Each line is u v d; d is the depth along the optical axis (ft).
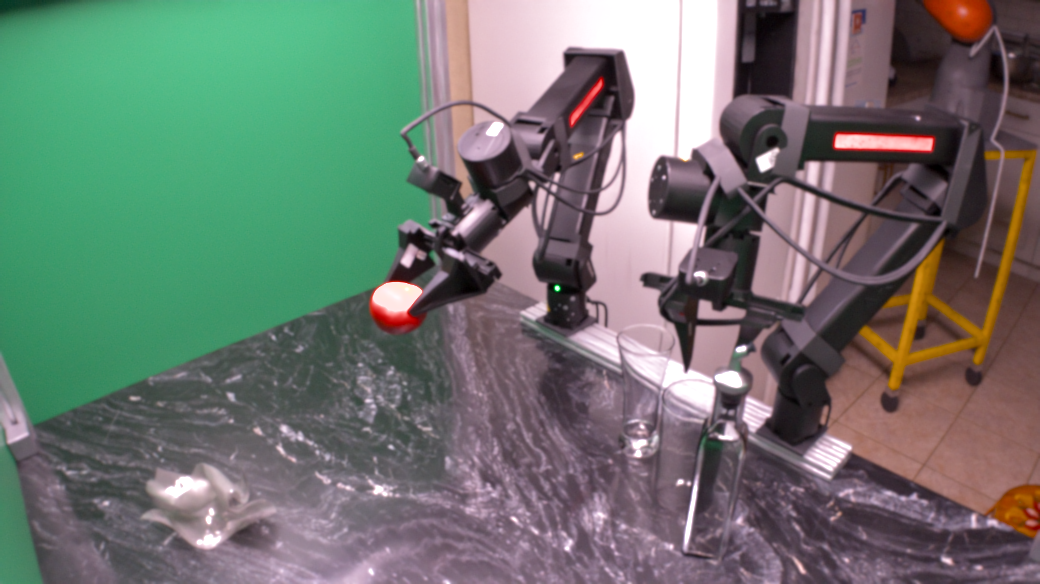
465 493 2.518
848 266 2.376
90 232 2.778
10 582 1.569
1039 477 5.571
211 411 2.965
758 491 2.463
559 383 3.148
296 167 3.447
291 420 2.917
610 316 5.284
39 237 2.603
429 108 3.793
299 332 3.601
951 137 2.032
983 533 2.119
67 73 2.472
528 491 2.523
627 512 2.408
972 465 5.880
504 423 2.895
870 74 5.382
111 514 2.328
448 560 2.223
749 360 5.464
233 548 2.232
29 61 2.333
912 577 2.001
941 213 2.155
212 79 2.971
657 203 2.116
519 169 2.500
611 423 2.875
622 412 2.941
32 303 2.656
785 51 4.438
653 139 4.381
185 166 3.021
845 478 2.483
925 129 2.013
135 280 3.010
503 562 2.214
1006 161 8.999
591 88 3.014
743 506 2.399
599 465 2.642
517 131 2.694
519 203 2.599
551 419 2.912
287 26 3.141
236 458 2.678
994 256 9.872
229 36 2.954
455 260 2.352
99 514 2.320
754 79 4.714
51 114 2.480
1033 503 4.144
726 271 1.926
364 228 3.868
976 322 8.328
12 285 2.564
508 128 2.436
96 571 2.058
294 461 2.673
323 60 3.344
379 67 3.585
